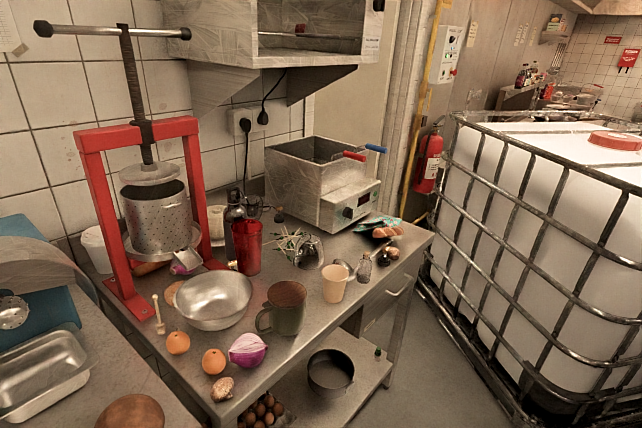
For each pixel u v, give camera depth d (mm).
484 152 1727
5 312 601
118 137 751
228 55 863
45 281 705
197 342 807
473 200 1804
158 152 1113
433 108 2631
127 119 1008
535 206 1431
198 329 842
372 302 1080
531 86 3707
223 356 729
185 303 870
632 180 1189
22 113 826
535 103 4006
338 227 1250
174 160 1164
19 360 695
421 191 2673
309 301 949
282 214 1389
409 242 1248
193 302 894
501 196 1615
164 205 832
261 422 1300
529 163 1416
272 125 1445
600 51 5803
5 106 799
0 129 806
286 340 825
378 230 1186
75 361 738
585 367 1328
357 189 1292
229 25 826
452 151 1924
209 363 709
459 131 1931
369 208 1386
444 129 2946
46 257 604
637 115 5774
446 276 2035
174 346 748
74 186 963
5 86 788
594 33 5777
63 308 753
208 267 1047
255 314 895
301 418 1380
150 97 1036
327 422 1371
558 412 1470
